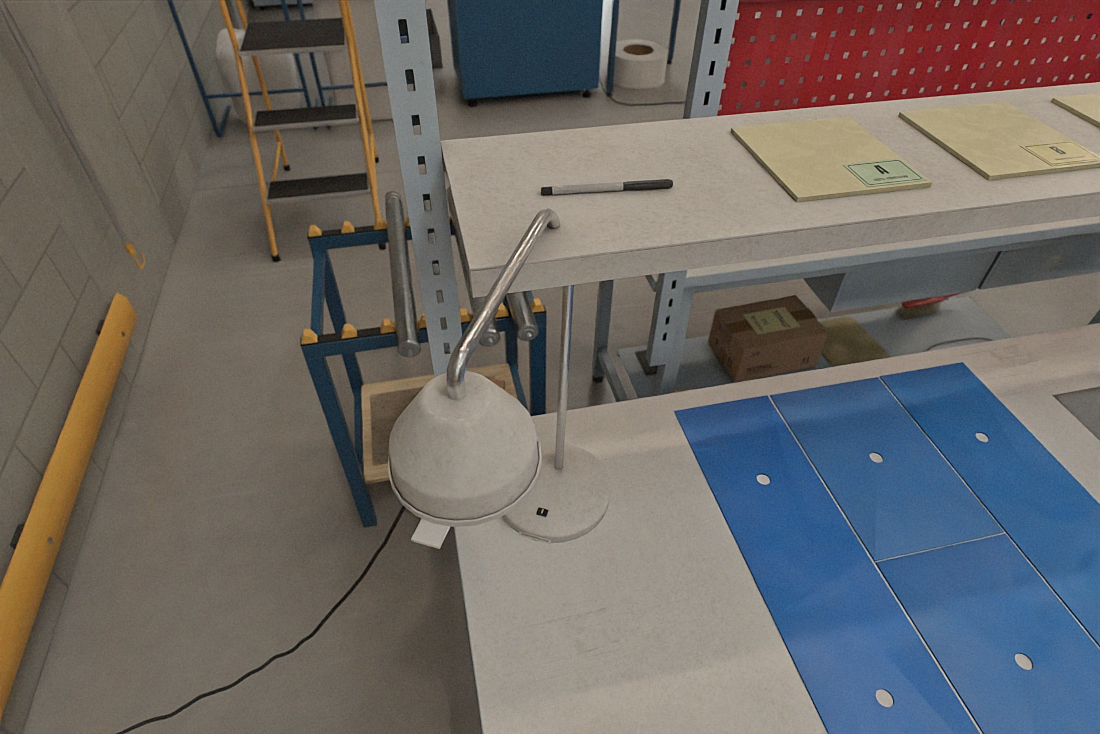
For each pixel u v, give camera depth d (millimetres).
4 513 1641
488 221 674
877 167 755
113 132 2581
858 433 1126
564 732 789
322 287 1708
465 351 483
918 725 797
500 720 797
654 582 928
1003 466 1080
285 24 3042
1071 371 1247
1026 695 824
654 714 805
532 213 686
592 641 867
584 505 991
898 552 964
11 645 1510
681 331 1585
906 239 719
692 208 698
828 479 1056
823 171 747
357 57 3270
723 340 2139
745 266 1475
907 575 938
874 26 1148
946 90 1272
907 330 2319
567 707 809
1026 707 813
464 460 486
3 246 1795
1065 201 734
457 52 4072
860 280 1689
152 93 3052
